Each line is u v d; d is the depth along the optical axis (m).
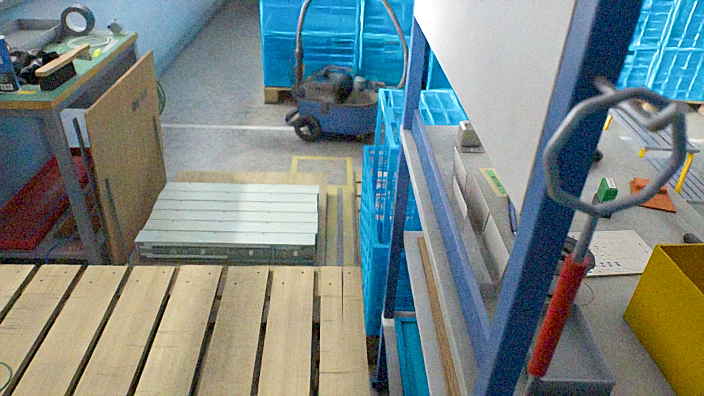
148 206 2.240
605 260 0.773
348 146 3.074
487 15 0.524
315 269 1.932
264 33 3.309
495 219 0.862
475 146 1.079
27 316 1.158
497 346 0.474
